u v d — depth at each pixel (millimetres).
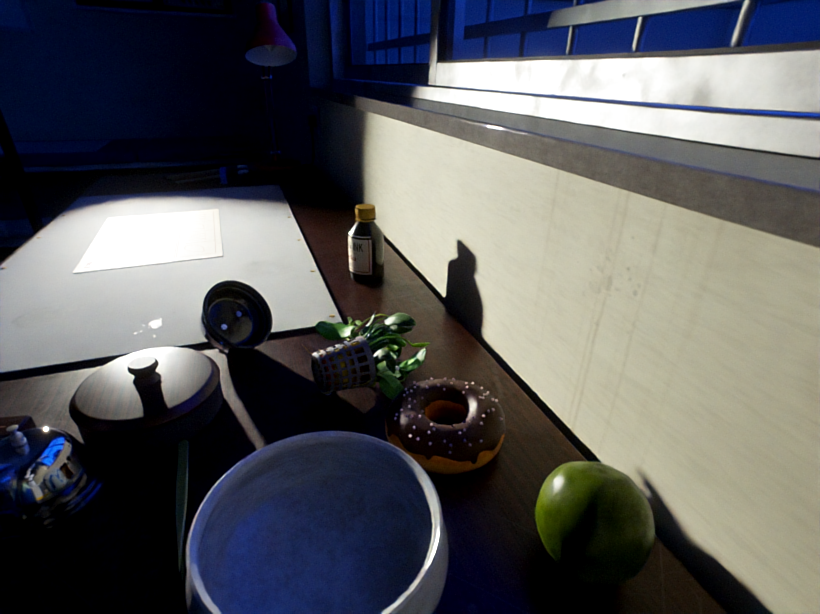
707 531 315
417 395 413
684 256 301
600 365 393
